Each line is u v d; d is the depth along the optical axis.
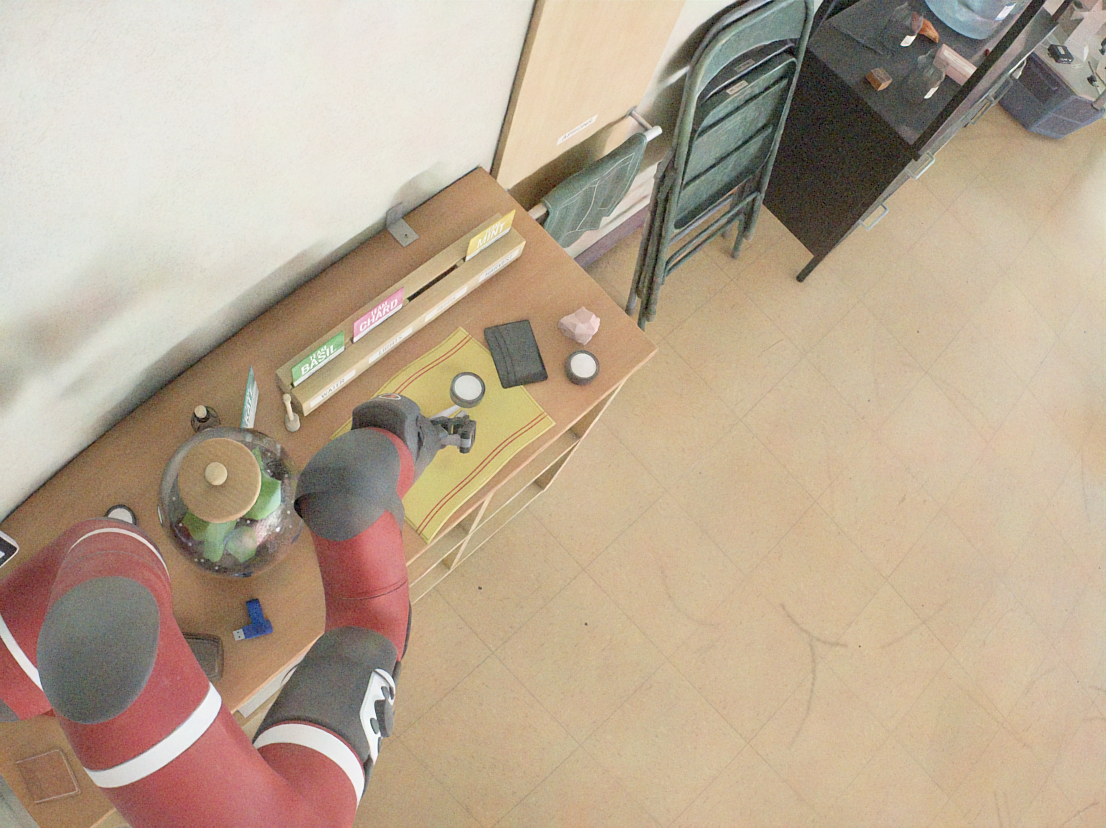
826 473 2.419
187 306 1.089
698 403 2.410
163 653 0.449
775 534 2.323
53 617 0.468
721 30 1.632
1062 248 2.986
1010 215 2.969
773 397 2.467
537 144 1.497
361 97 1.016
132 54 0.665
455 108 1.216
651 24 1.414
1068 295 2.904
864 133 2.086
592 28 1.272
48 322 0.864
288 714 0.604
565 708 2.053
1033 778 2.217
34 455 1.037
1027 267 2.895
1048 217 3.027
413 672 2.010
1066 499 2.582
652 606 2.186
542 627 2.112
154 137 0.783
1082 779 2.245
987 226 2.914
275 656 1.107
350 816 0.554
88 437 1.129
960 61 2.111
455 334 1.320
